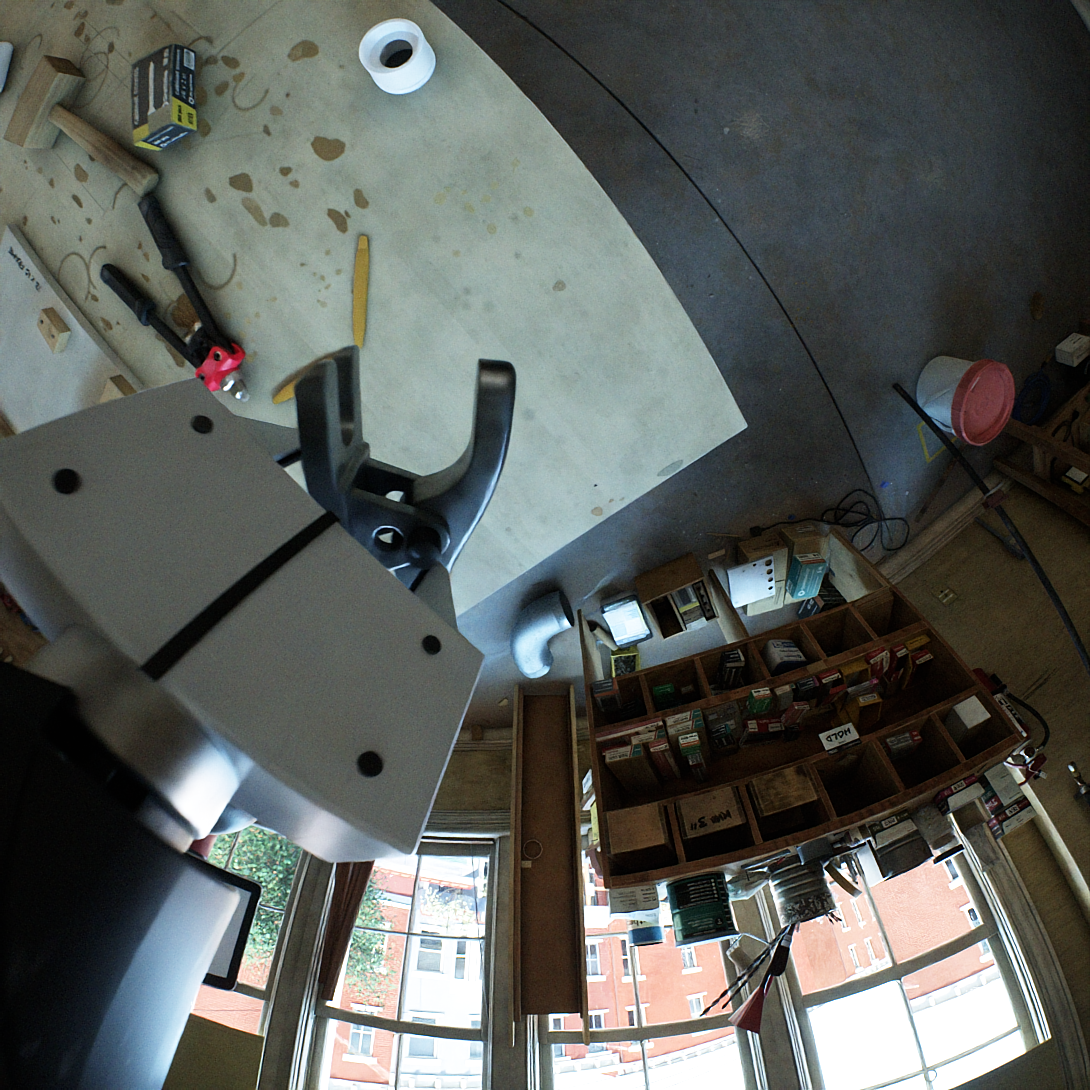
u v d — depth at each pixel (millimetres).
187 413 85
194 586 70
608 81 710
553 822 1646
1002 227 793
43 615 57
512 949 1205
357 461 157
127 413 69
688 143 813
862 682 1128
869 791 932
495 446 152
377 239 341
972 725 790
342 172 294
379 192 312
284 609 86
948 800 701
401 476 175
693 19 570
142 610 58
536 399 455
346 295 372
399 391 441
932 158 716
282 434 136
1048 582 813
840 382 1221
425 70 232
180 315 351
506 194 325
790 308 1086
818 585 1498
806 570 1456
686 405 462
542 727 1965
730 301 1085
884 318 1075
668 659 1998
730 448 1373
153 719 51
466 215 336
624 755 1157
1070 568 960
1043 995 379
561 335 414
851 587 1536
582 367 435
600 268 373
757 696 1128
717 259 1012
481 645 1892
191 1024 741
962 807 742
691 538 1588
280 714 72
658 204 924
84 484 56
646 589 1593
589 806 1277
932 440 1332
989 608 1195
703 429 480
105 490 60
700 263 1022
